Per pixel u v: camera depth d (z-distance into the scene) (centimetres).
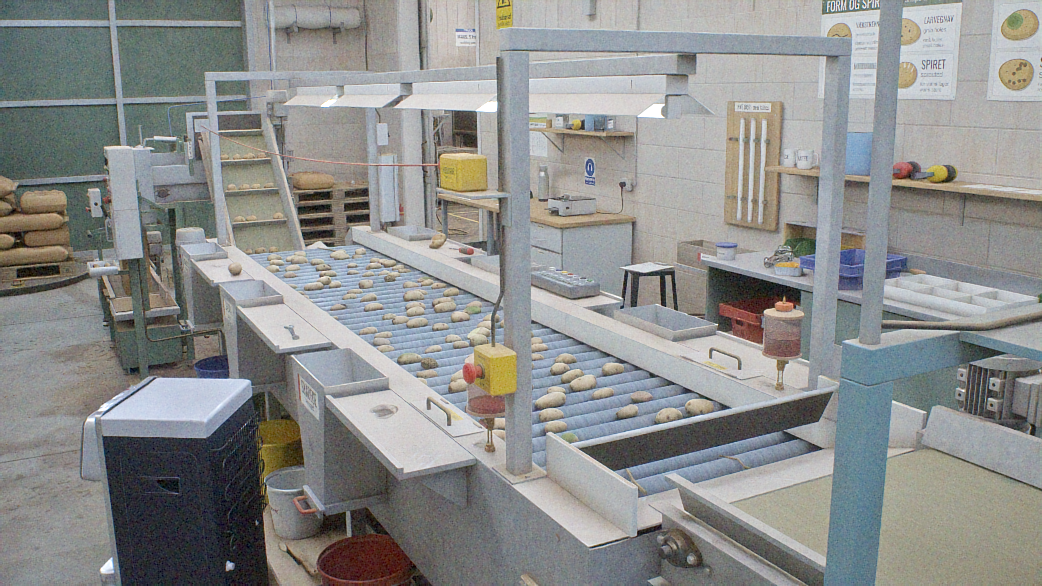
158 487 213.2
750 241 538.0
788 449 211.3
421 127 1025.3
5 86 958.9
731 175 541.8
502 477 177.5
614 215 645.2
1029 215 380.8
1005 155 387.5
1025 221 382.7
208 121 436.4
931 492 155.8
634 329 285.3
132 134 1021.3
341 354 256.7
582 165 694.0
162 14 1012.3
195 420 209.1
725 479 188.0
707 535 139.3
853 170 436.8
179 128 1043.7
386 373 243.8
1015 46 377.0
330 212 1028.1
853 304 392.2
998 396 166.4
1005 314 106.7
